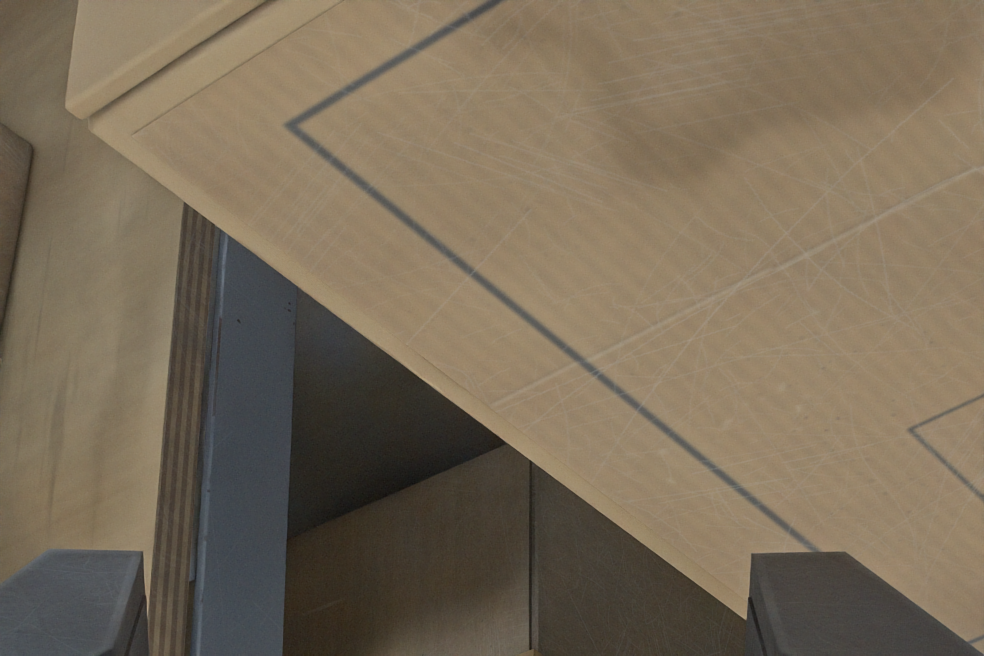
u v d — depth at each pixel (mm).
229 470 549
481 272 340
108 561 203
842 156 322
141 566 204
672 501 387
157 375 549
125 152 318
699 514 390
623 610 795
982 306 349
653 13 300
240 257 589
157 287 568
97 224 602
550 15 300
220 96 309
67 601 195
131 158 319
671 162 322
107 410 555
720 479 383
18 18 695
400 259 337
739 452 377
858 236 336
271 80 307
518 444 374
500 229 332
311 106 312
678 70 308
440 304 345
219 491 542
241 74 306
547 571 765
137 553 205
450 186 325
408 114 313
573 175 324
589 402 365
